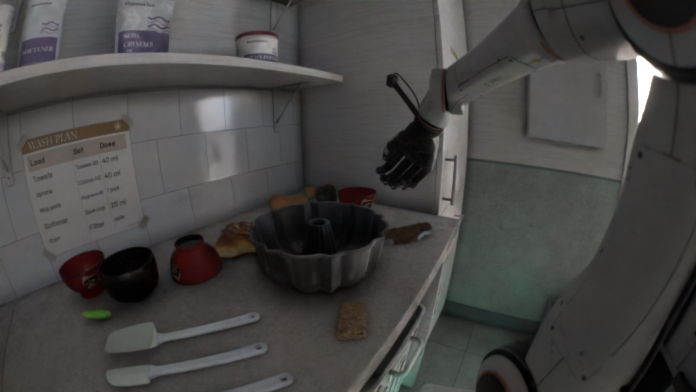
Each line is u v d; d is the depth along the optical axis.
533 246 1.064
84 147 0.378
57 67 0.179
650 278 0.061
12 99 0.152
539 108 0.839
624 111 0.620
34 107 0.246
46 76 0.171
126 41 0.322
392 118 0.755
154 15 0.359
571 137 0.778
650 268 0.062
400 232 0.602
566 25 0.111
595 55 0.106
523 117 0.966
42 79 0.171
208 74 0.491
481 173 1.164
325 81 0.758
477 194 1.202
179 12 0.494
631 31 0.051
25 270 0.246
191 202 0.655
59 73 0.189
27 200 0.260
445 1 0.632
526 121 0.962
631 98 0.569
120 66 0.279
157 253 0.519
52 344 0.173
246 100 0.755
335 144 0.908
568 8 0.101
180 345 0.269
